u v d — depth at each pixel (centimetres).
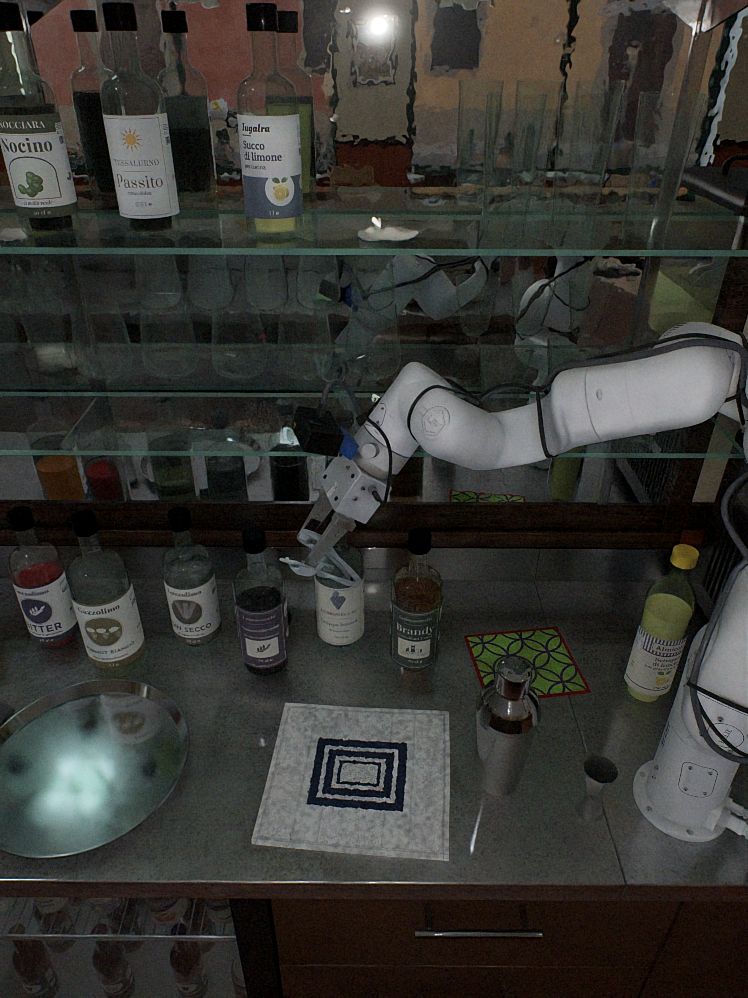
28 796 99.8
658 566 138.0
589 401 73.5
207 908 121.8
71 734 108.7
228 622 130.1
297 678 118.8
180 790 101.0
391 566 138.3
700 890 90.5
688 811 93.9
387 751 106.2
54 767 103.8
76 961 147.6
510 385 87.5
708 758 88.1
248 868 91.6
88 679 118.5
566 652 123.6
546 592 137.4
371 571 139.0
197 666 121.0
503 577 139.7
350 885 90.3
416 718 111.3
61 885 90.6
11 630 128.2
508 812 98.3
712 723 76.2
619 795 100.5
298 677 118.9
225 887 90.7
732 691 73.5
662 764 94.4
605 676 119.3
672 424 71.4
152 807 98.5
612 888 90.3
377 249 86.2
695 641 86.7
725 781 90.5
